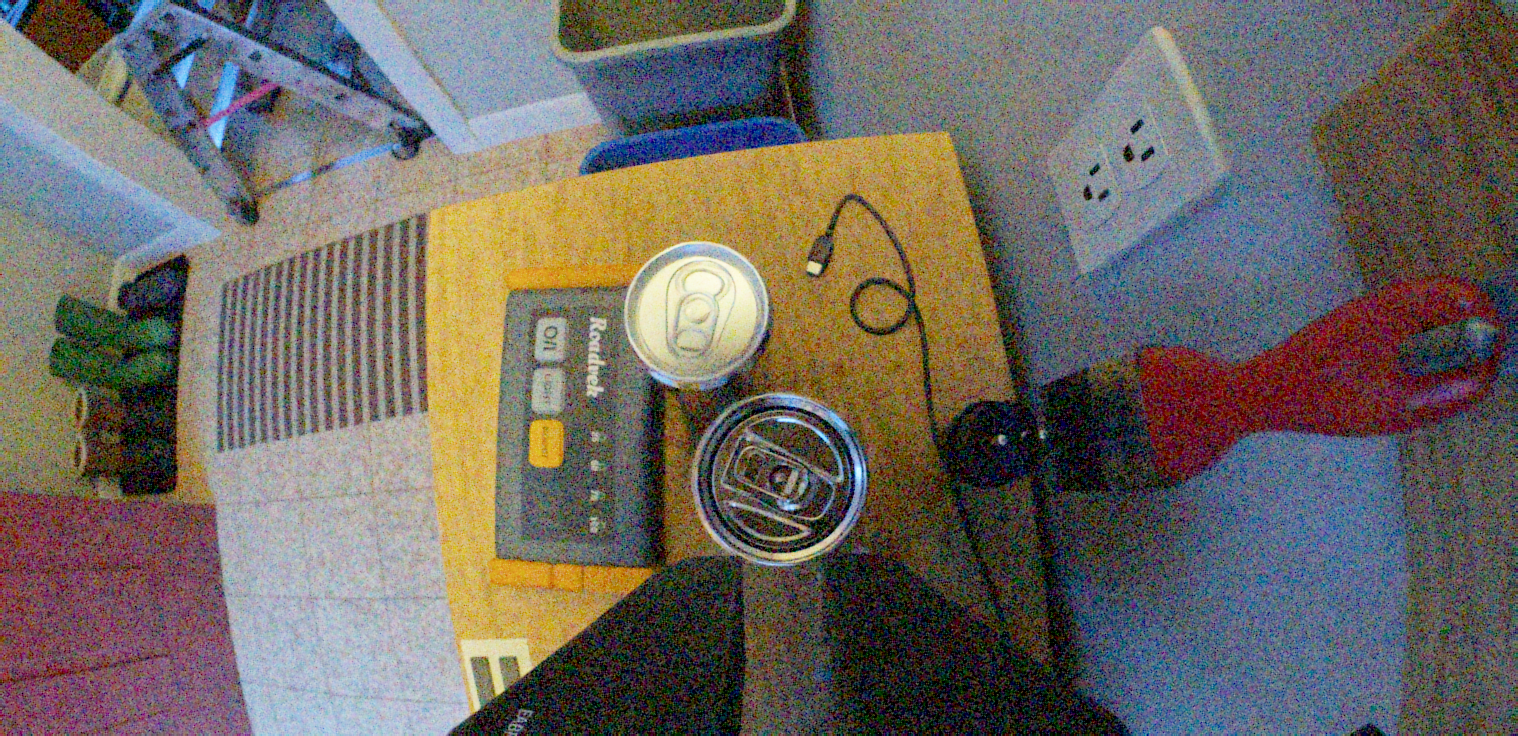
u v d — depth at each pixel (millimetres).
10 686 334
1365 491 116
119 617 722
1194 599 203
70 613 577
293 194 1330
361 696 1090
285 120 1381
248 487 1175
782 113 1331
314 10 1473
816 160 360
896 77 511
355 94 1090
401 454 1204
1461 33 51
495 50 1045
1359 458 119
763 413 189
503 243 348
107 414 1028
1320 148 106
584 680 73
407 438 1211
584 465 288
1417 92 70
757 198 354
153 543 895
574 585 276
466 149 1331
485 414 328
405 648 1120
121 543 788
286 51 887
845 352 337
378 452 1204
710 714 67
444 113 1170
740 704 98
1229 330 176
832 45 745
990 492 323
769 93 940
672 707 68
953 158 362
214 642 1016
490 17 951
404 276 1279
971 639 82
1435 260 76
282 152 1358
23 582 464
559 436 289
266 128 1378
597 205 353
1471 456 69
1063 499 325
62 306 900
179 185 1106
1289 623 146
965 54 356
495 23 971
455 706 1099
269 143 1366
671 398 331
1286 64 121
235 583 1125
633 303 206
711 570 109
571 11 821
